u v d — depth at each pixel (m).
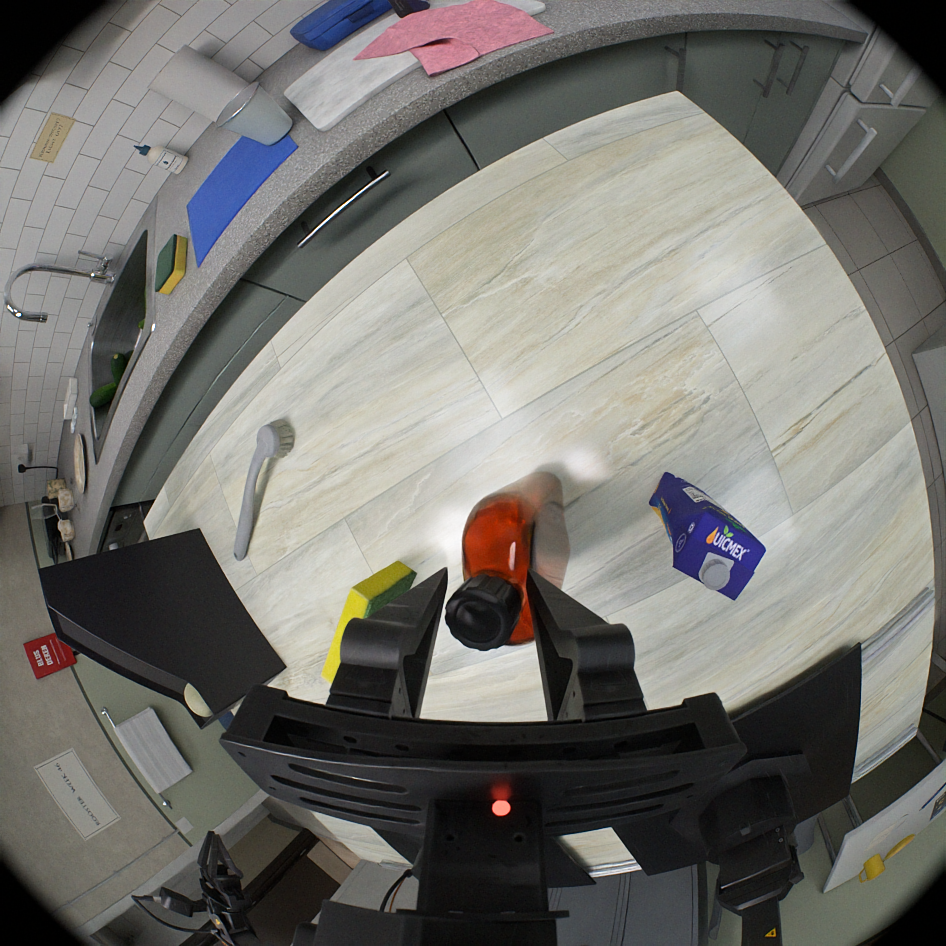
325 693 0.488
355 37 0.260
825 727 0.237
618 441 0.325
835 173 0.417
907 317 0.614
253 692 0.087
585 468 0.337
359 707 0.088
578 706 0.094
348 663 0.103
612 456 0.328
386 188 0.438
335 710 0.088
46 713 0.569
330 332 0.408
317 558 0.451
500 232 0.332
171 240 0.381
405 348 0.380
